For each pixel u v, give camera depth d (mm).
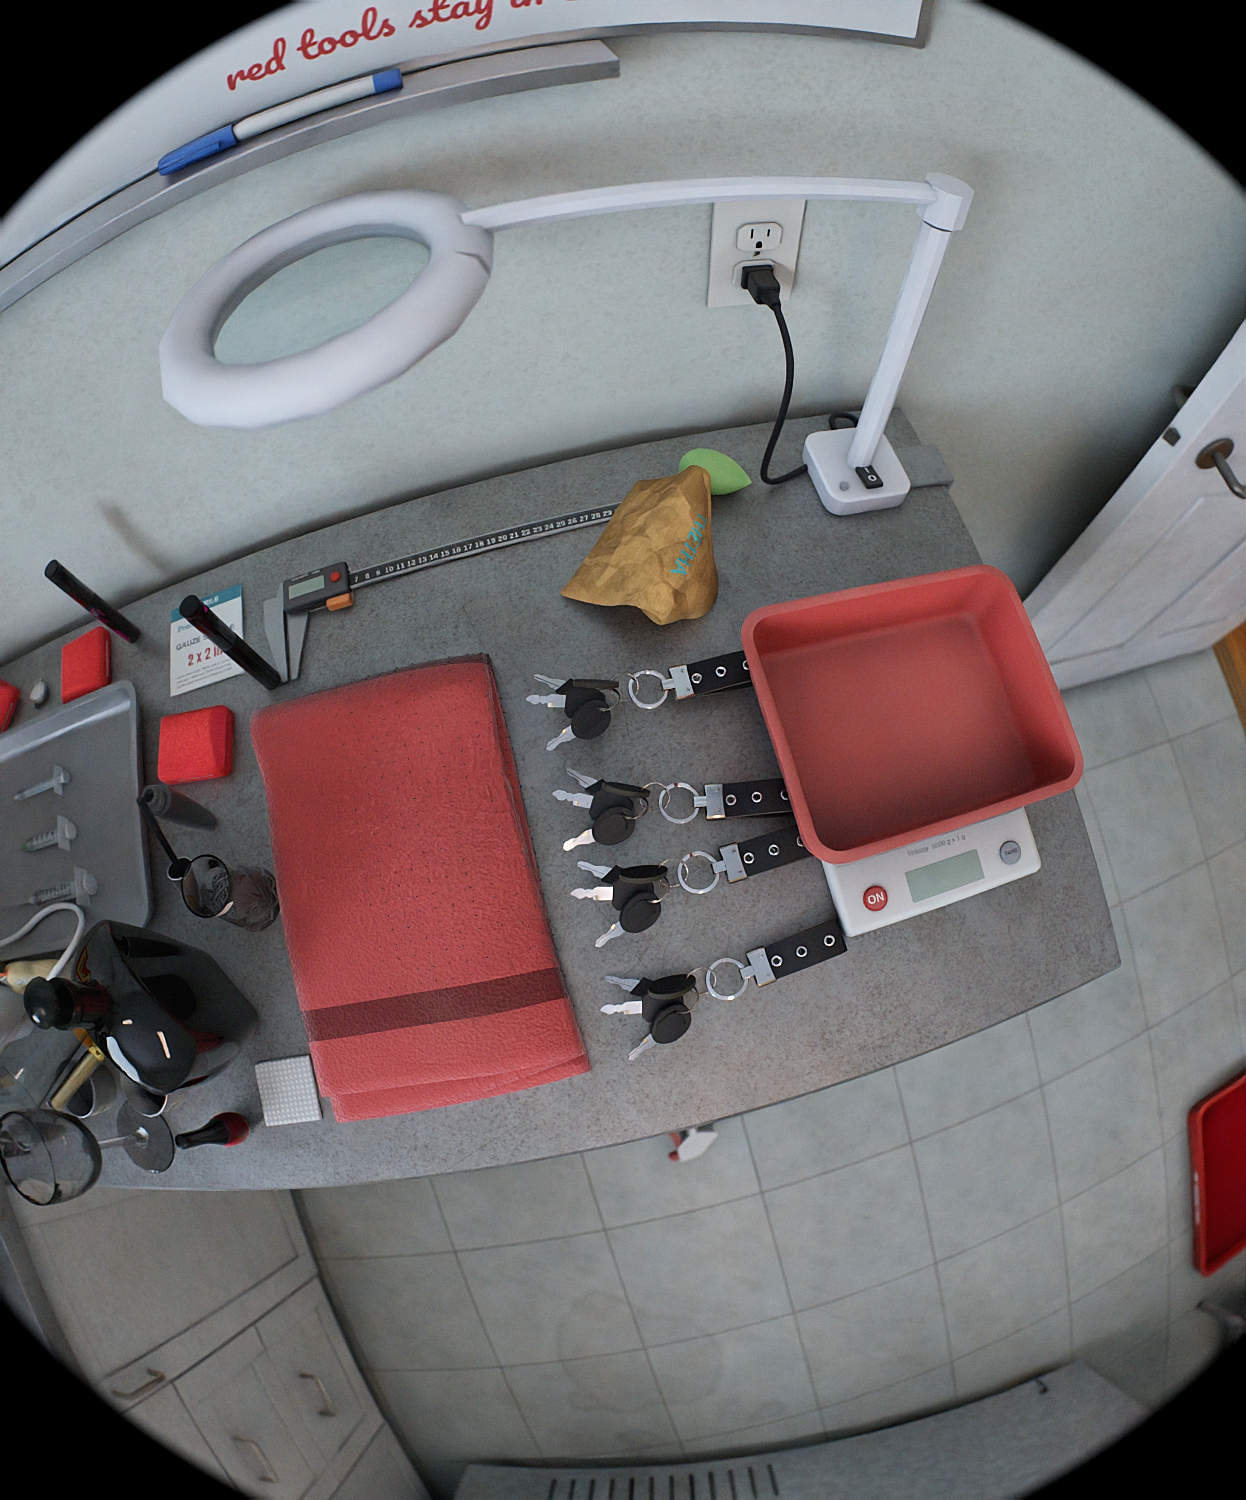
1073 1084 1301
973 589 543
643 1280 1226
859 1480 853
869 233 465
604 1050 519
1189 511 755
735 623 605
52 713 568
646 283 492
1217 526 810
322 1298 1095
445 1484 1042
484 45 253
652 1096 509
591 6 238
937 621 572
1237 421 538
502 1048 498
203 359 271
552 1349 1177
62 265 245
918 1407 1092
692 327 550
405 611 614
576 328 524
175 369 268
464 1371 1156
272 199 322
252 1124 500
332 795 550
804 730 551
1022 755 542
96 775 577
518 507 640
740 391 643
